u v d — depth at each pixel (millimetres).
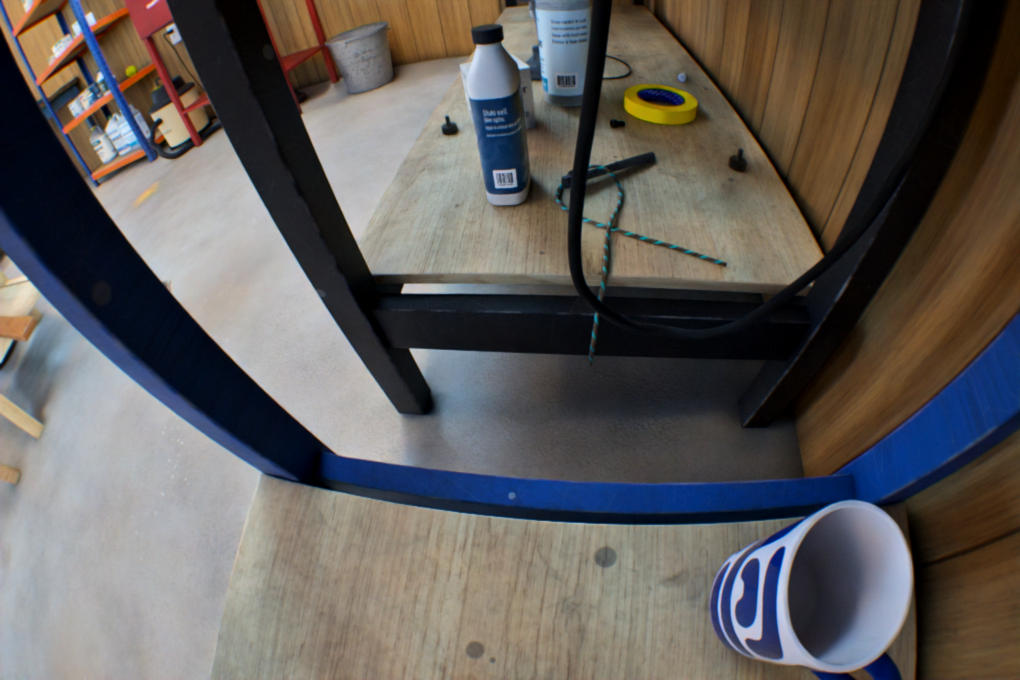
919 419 180
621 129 561
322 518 278
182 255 990
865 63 275
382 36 1376
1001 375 110
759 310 218
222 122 237
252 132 245
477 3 1443
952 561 165
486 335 431
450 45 1621
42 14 929
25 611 360
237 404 236
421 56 1675
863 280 273
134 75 1424
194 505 536
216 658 207
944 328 222
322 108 1496
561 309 390
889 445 210
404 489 304
